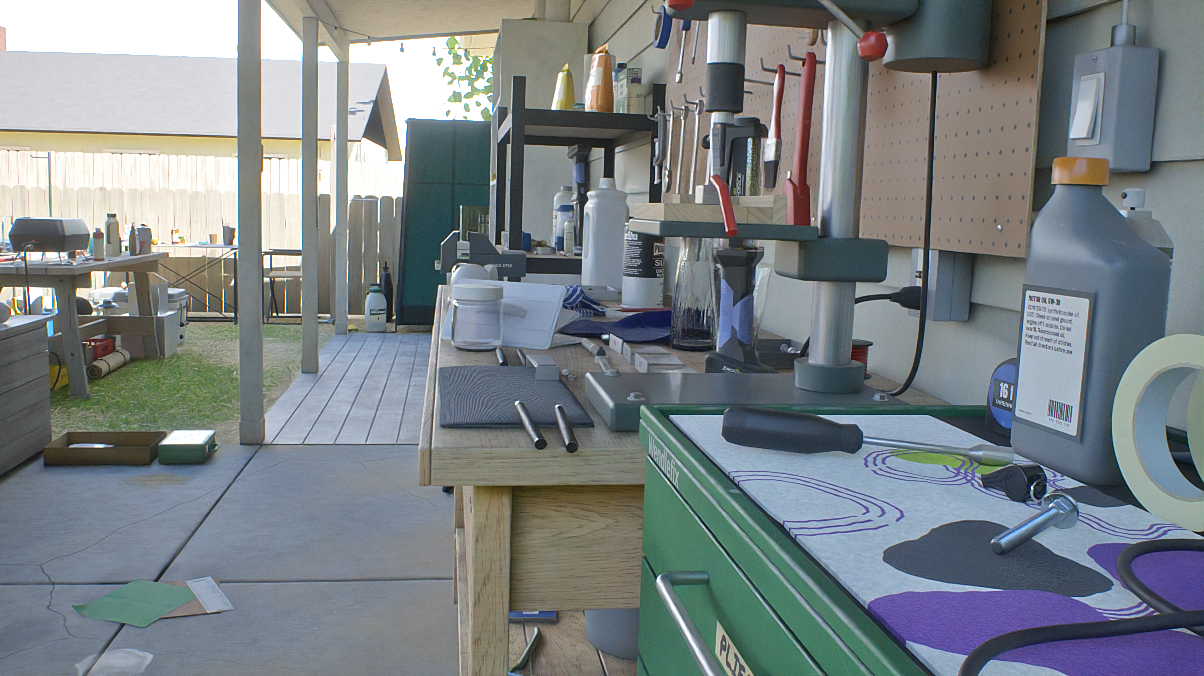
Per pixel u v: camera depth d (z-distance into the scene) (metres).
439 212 8.584
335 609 2.699
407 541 3.274
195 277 9.290
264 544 3.188
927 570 0.479
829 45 1.071
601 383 1.102
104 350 6.468
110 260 5.680
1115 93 0.895
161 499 3.615
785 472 0.657
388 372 6.514
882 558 0.495
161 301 6.801
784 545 0.495
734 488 0.596
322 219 9.406
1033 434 0.710
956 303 1.229
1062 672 0.371
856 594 0.448
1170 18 0.895
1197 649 0.390
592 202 2.650
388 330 8.746
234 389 5.787
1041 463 0.704
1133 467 0.599
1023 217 1.026
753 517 0.540
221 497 3.707
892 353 1.460
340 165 8.123
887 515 0.563
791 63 1.739
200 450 4.118
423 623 2.633
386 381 6.184
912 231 1.276
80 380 5.314
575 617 2.159
